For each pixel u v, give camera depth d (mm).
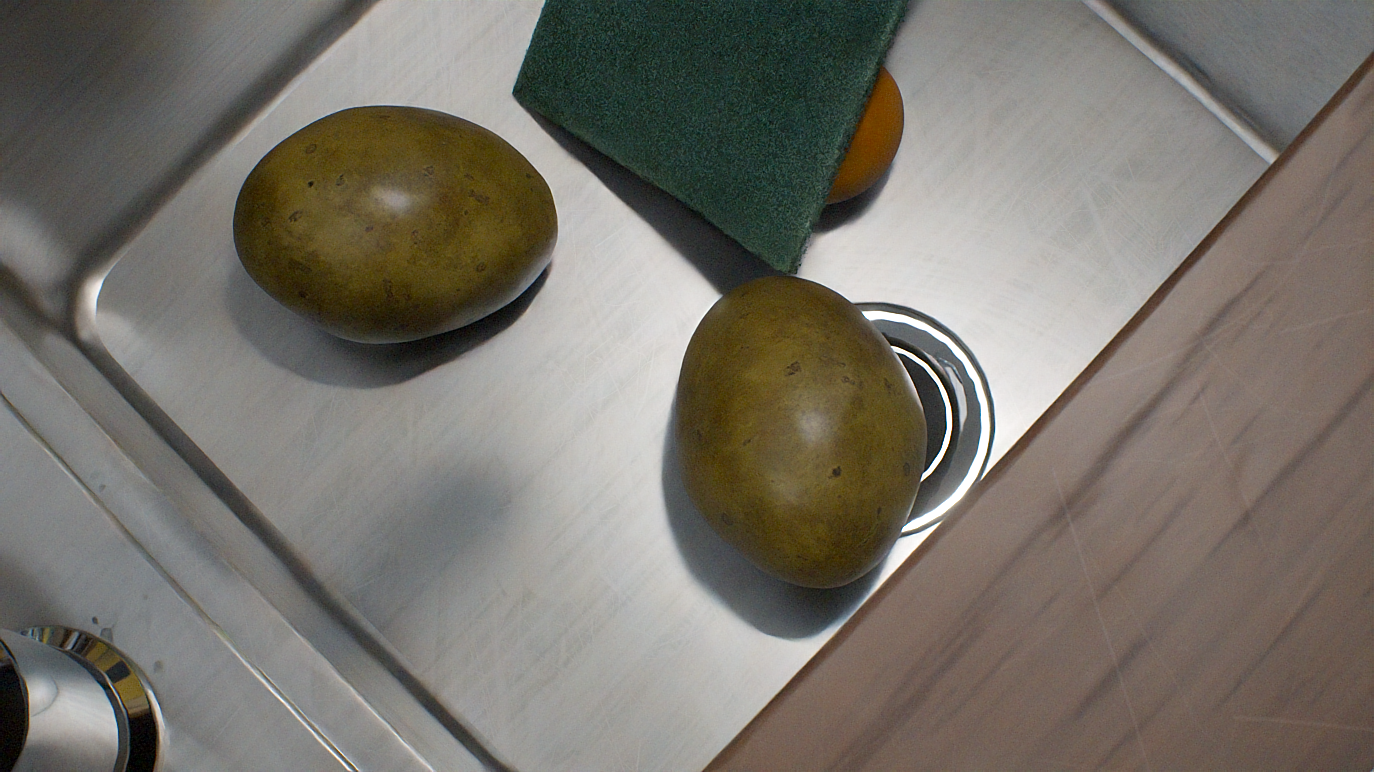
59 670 416
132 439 525
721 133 622
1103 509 255
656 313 661
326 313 610
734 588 640
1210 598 252
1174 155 669
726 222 623
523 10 687
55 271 649
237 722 458
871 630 252
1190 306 260
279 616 464
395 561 645
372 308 606
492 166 617
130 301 668
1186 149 669
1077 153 670
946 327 656
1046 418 258
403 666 637
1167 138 670
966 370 653
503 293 628
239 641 463
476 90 681
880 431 582
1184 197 665
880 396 586
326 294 604
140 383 661
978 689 250
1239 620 251
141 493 472
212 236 672
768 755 249
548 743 631
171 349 664
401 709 529
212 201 675
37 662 403
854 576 593
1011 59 678
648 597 640
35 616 465
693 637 637
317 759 456
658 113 637
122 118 618
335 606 641
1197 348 259
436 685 636
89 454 474
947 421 650
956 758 248
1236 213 264
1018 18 681
